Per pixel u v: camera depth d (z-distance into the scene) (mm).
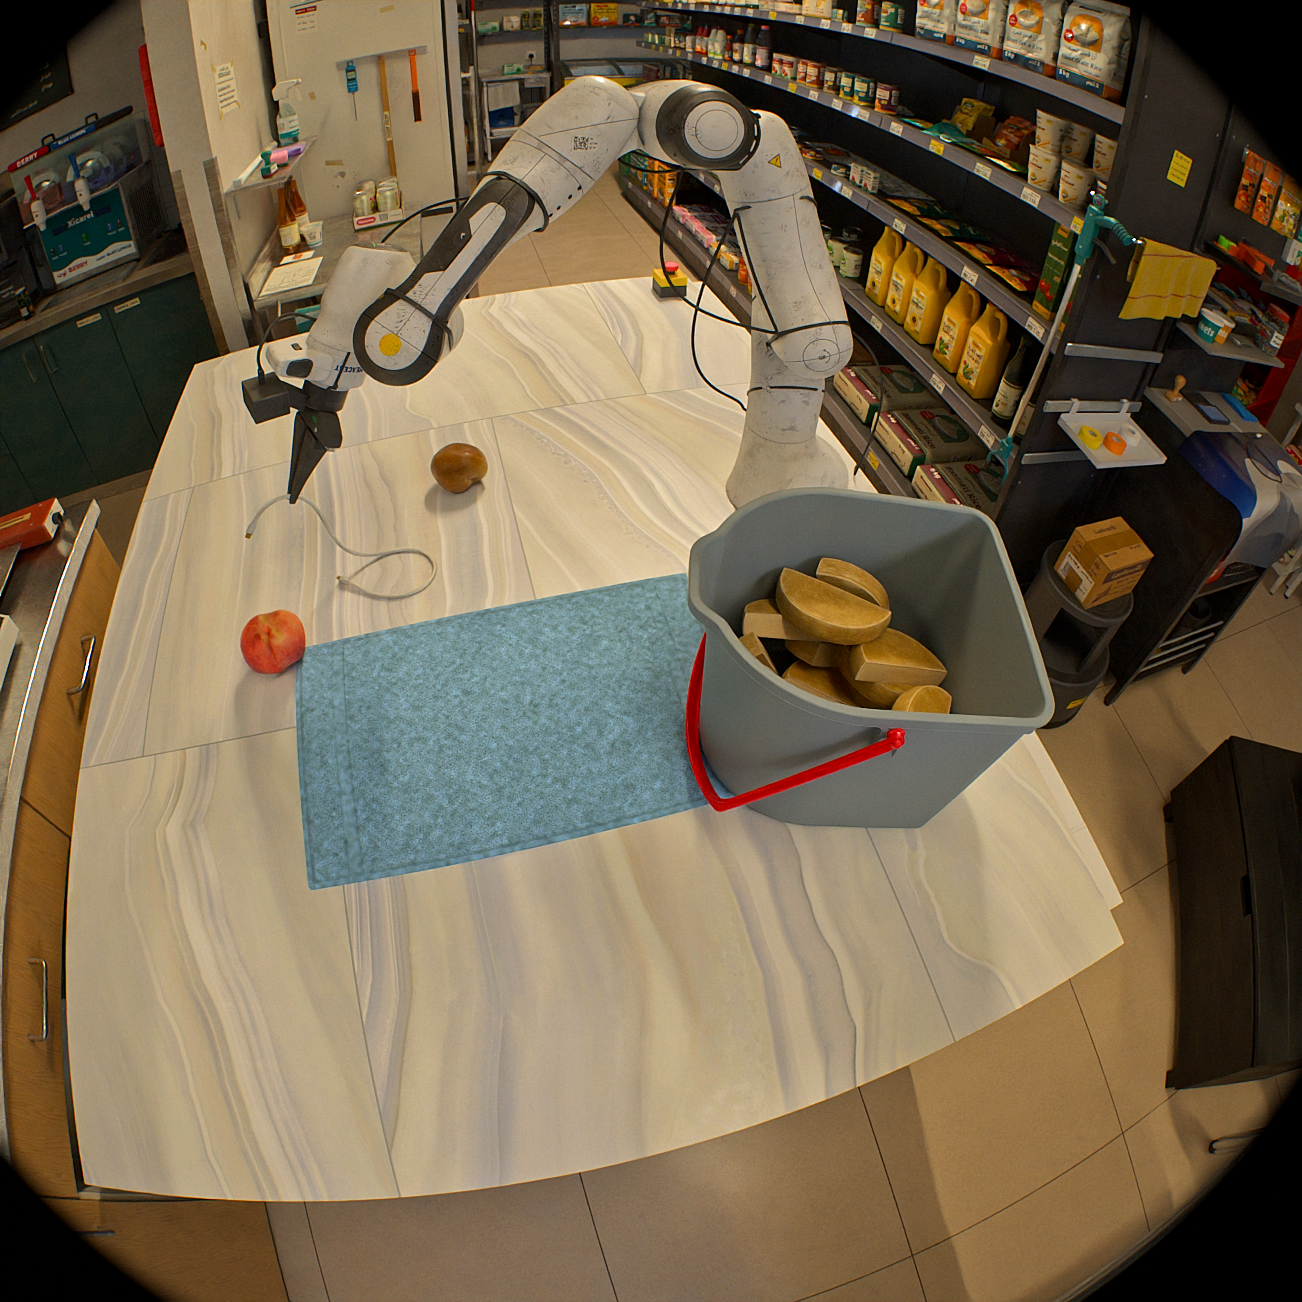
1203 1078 964
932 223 1768
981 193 1848
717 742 785
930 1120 1167
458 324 768
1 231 1453
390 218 1882
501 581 1035
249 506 1150
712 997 677
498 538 1091
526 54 4873
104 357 1937
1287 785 1221
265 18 1483
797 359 839
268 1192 505
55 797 810
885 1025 647
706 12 2722
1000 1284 870
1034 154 1234
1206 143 855
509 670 932
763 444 1038
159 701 890
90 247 1737
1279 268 1132
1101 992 1301
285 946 691
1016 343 1953
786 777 717
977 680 736
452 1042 640
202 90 1093
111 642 956
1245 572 1517
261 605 1005
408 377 702
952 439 2150
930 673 801
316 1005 652
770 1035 648
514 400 1333
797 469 1059
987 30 1156
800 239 770
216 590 1025
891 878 756
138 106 1659
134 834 759
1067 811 800
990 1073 1218
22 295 1615
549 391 1352
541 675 928
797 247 776
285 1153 538
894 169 2249
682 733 876
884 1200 1059
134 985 633
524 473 1190
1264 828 1158
